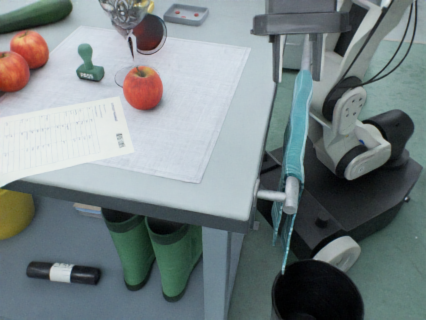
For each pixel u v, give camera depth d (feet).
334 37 3.680
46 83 2.332
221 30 2.835
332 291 3.830
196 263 3.985
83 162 1.856
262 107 2.175
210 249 2.025
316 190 4.836
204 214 1.668
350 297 3.604
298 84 2.391
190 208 1.673
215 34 2.791
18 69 2.171
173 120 2.087
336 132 3.863
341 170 4.573
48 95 2.245
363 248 4.892
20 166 1.840
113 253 4.156
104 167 1.839
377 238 4.999
